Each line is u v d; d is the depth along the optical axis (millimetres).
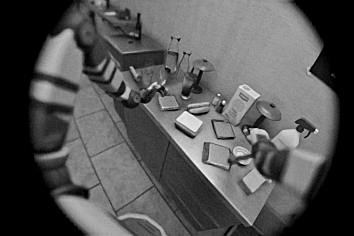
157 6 1100
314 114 580
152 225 871
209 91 1006
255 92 697
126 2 1435
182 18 961
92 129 1551
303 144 659
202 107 784
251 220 455
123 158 1407
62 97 209
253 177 547
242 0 634
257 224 1094
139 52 1054
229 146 684
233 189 531
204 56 946
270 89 705
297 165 170
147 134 951
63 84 204
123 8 1529
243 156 352
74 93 235
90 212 167
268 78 693
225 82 897
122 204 1110
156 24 1195
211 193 604
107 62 319
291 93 633
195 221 892
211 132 724
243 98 698
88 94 1925
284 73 627
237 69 805
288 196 809
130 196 1172
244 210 478
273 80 677
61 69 195
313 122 593
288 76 618
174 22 1032
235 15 693
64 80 204
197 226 903
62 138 222
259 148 317
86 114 1676
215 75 936
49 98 184
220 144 680
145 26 1328
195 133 647
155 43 1234
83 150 1352
